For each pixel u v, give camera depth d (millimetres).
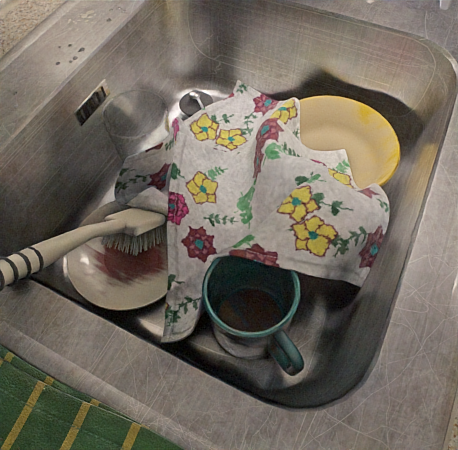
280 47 506
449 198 320
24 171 393
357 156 510
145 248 431
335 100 499
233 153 528
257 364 404
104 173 504
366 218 377
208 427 244
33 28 452
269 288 424
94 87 441
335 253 361
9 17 468
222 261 363
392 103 491
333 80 507
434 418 240
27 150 389
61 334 275
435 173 332
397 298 281
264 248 357
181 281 432
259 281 421
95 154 478
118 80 472
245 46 528
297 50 499
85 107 435
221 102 575
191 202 469
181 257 439
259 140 472
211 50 555
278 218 380
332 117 513
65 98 410
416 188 363
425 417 241
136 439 232
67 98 412
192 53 558
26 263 288
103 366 264
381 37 440
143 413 248
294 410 249
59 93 401
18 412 242
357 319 358
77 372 262
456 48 411
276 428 243
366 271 399
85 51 425
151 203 452
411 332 269
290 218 376
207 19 521
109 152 500
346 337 367
